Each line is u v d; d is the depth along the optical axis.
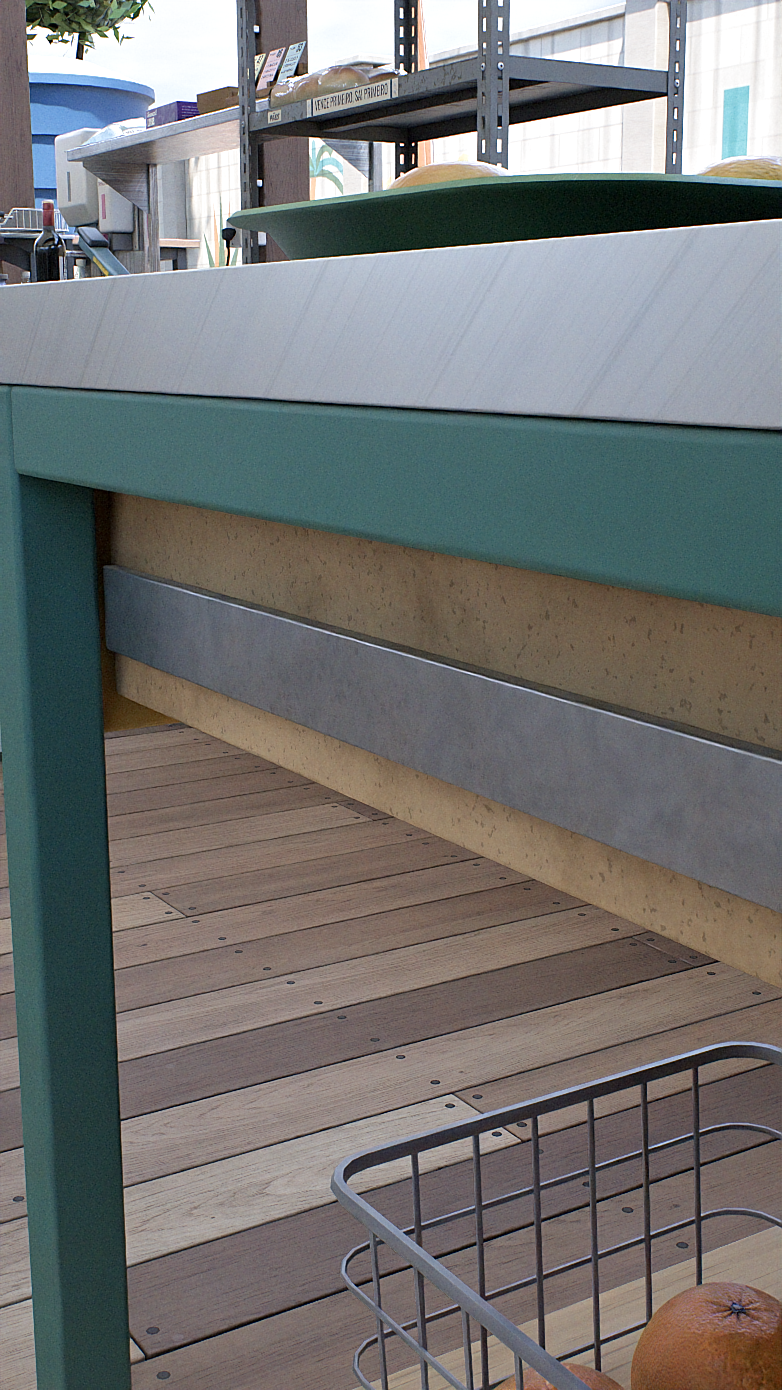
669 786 0.338
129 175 4.717
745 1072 1.952
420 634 0.427
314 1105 1.866
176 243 7.564
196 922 2.453
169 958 2.317
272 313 0.393
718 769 0.325
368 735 0.439
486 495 0.328
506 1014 2.114
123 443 0.477
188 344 0.434
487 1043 2.028
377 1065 1.968
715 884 0.330
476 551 0.333
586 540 0.303
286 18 4.298
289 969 2.268
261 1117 1.838
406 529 0.354
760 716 0.325
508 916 2.472
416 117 3.485
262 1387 1.365
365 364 0.361
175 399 0.445
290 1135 1.796
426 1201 1.657
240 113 3.450
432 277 0.335
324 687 0.456
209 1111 1.853
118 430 0.479
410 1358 1.403
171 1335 1.436
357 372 0.364
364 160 3.739
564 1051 2.004
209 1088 1.910
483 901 2.538
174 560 0.550
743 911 0.336
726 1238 1.587
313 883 2.624
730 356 0.266
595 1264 0.676
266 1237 1.592
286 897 2.569
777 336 0.257
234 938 2.387
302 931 2.414
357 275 0.359
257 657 0.488
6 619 0.582
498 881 2.631
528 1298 1.490
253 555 0.501
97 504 0.594
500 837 0.407
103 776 0.597
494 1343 0.747
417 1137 0.621
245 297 0.404
